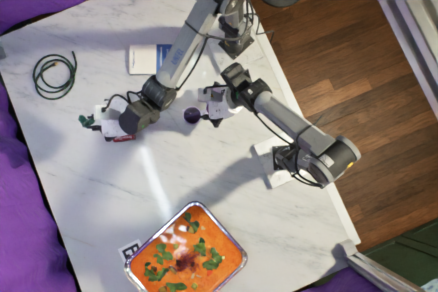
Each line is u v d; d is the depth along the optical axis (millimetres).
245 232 1036
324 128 1897
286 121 699
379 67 1932
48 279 918
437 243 1461
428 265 1324
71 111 1074
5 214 849
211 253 980
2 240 787
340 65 1933
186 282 978
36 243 921
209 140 1065
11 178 927
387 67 1932
